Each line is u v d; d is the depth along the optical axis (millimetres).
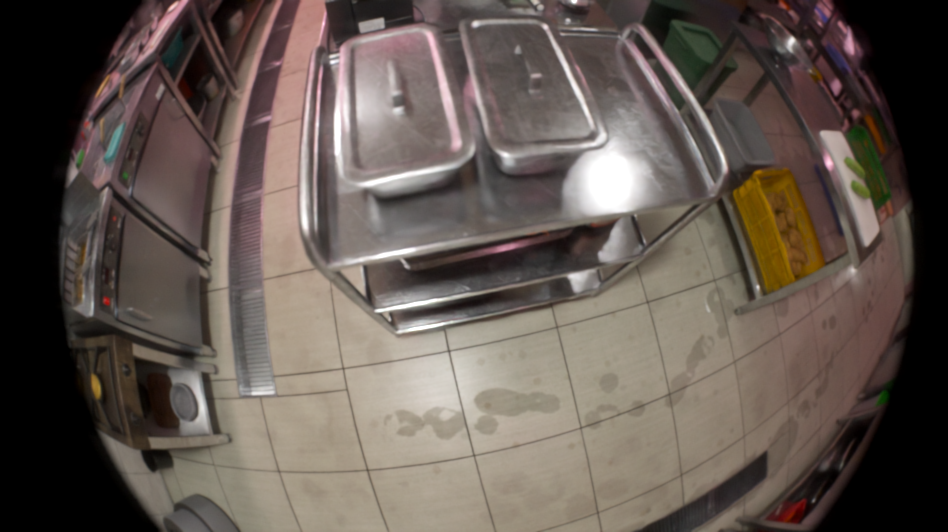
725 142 1450
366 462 1190
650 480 1217
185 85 1310
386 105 510
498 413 1293
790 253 1240
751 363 1399
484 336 1382
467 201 574
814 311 1512
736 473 1213
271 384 1248
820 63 2413
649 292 1479
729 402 1335
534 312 1423
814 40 1497
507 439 1262
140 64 688
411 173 469
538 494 1193
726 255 1567
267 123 1633
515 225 567
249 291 1467
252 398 1215
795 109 842
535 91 533
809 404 1323
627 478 1221
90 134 626
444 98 519
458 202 572
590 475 1226
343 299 1385
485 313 1186
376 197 551
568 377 1351
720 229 1610
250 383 1334
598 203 590
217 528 820
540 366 1359
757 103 2011
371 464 1189
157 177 904
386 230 550
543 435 1274
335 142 595
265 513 1035
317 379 1277
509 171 568
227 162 1546
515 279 885
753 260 1326
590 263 910
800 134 2001
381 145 487
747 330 1451
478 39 570
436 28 569
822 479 939
